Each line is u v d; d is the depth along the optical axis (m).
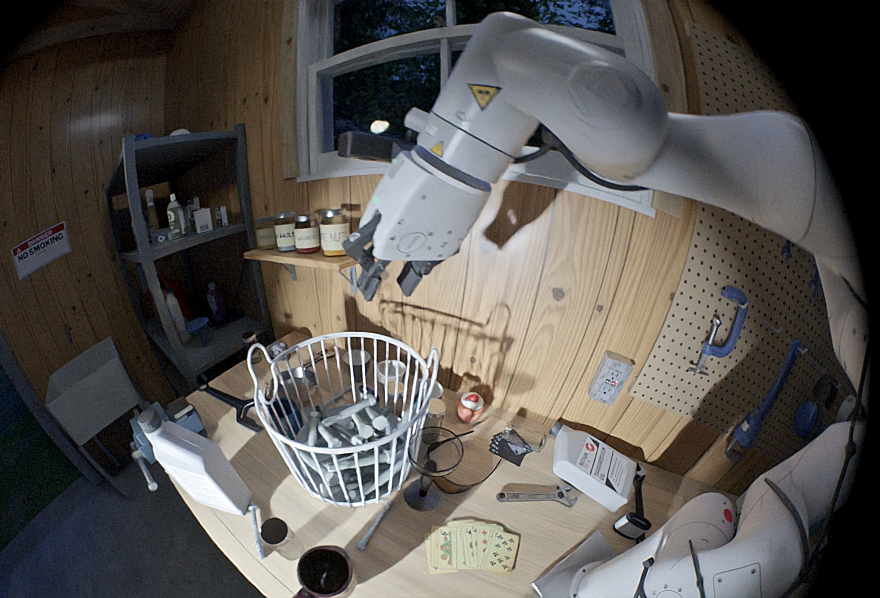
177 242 0.697
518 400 0.681
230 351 1.035
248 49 0.474
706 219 0.208
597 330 0.477
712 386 0.307
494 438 0.638
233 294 1.284
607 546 0.348
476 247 0.553
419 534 0.450
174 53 0.579
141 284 1.324
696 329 0.305
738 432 0.242
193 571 0.913
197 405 0.725
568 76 0.064
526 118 0.117
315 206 0.730
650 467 0.487
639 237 0.336
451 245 0.257
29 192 0.403
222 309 1.235
